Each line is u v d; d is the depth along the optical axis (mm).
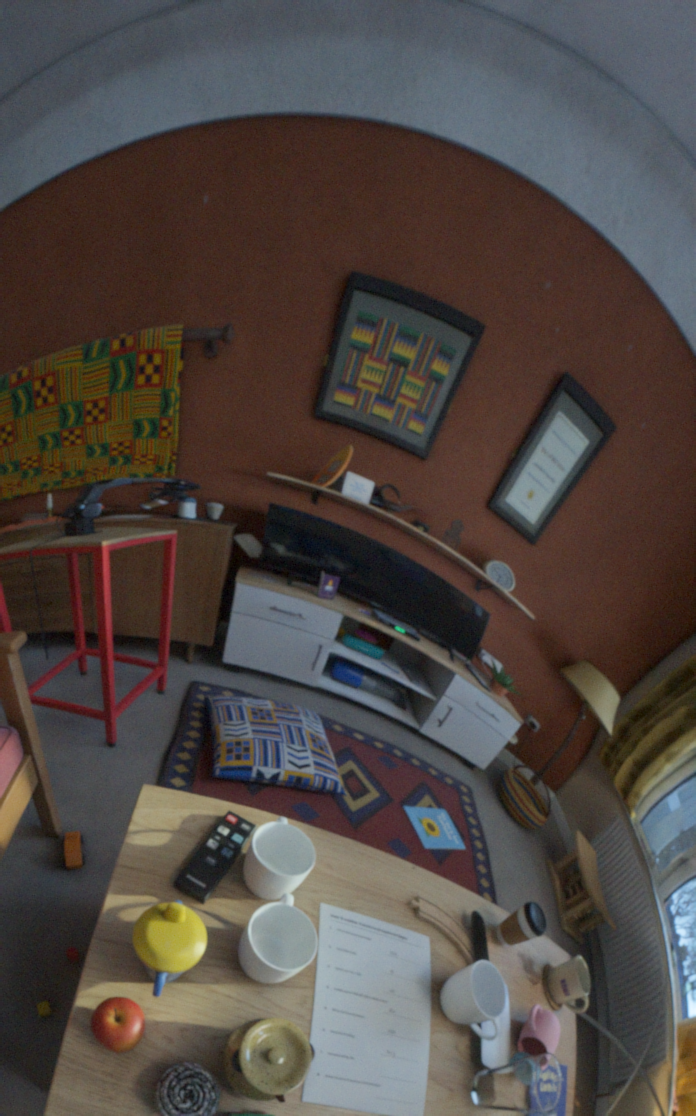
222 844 555
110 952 536
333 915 551
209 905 553
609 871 757
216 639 1342
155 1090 465
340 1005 523
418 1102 494
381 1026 517
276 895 528
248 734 1021
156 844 573
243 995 526
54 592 926
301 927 482
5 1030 957
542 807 1056
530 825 1093
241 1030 455
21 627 1112
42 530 543
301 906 555
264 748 1013
